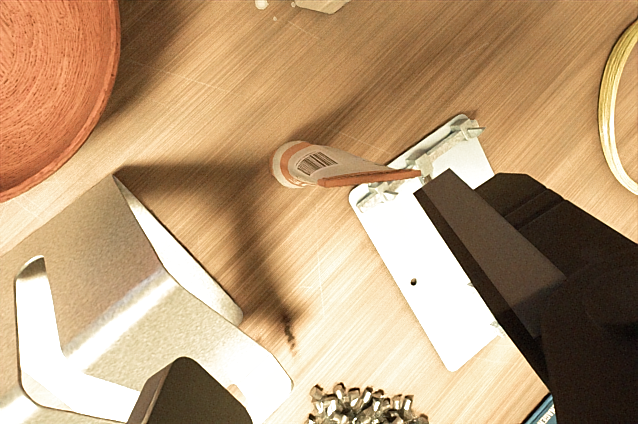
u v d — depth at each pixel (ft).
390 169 0.461
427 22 0.770
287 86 0.707
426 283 0.826
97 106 0.468
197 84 0.663
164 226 0.675
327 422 0.796
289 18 0.694
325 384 0.802
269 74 0.695
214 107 0.675
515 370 0.945
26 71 0.563
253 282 0.732
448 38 0.788
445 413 0.899
